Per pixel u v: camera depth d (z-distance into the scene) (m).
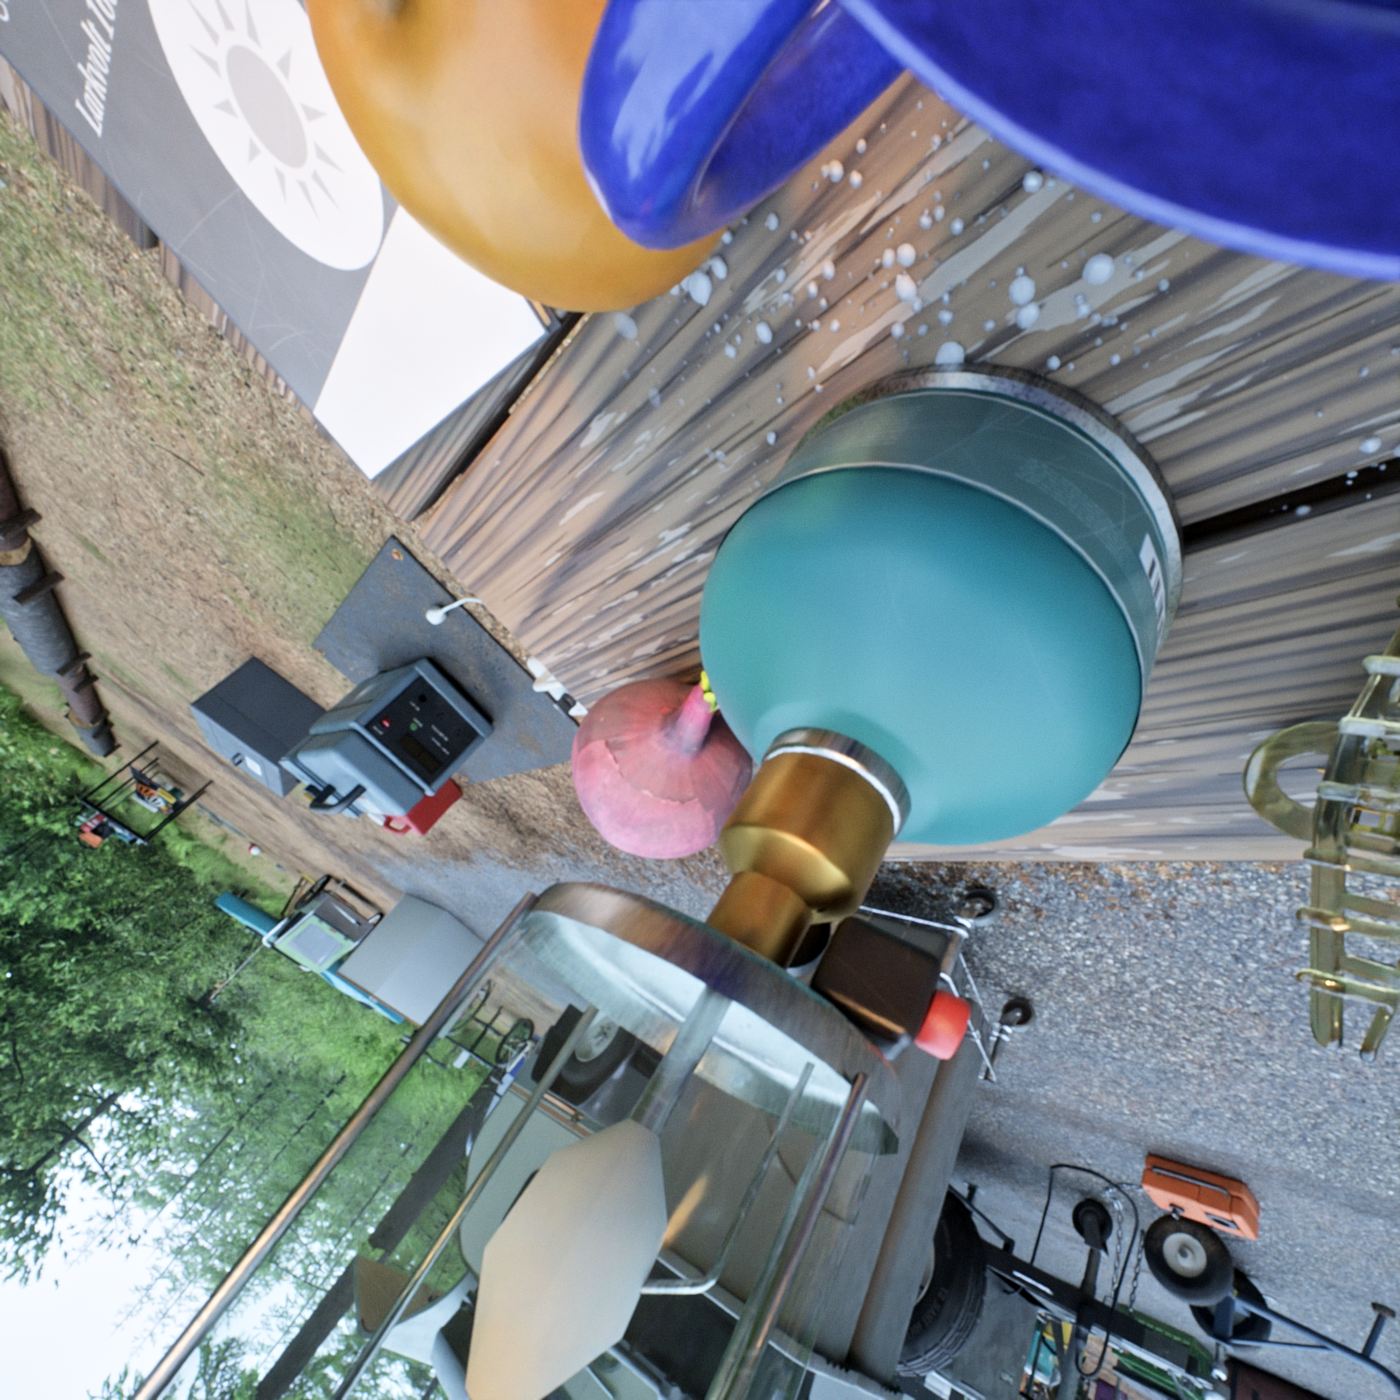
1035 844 0.258
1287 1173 1.753
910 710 0.129
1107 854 0.242
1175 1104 1.767
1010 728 0.130
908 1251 1.334
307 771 1.947
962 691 0.126
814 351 0.161
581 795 0.262
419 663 1.847
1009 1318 2.715
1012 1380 2.690
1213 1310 2.515
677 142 0.053
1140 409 0.138
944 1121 1.456
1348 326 0.115
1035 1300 2.848
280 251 0.210
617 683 0.317
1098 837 0.238
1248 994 1.278
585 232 0.106
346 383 0.241
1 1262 12.690
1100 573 0.123
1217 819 0.207
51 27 0.189
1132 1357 3.912
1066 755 0.135
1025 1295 2.900
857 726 0.134
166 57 0.178
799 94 0.082
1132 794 0.216
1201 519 0.148
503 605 0.314
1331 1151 1.562
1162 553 0.144
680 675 0.287
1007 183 0.122
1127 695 0.132
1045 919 1.418
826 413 0.164
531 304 0.181
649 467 0.211
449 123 0.094
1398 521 0.131
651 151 0.054
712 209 0.074
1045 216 0.123
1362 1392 2.981
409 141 0.098
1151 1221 2.609
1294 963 1.154
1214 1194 1.937
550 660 0.331
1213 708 0.180
